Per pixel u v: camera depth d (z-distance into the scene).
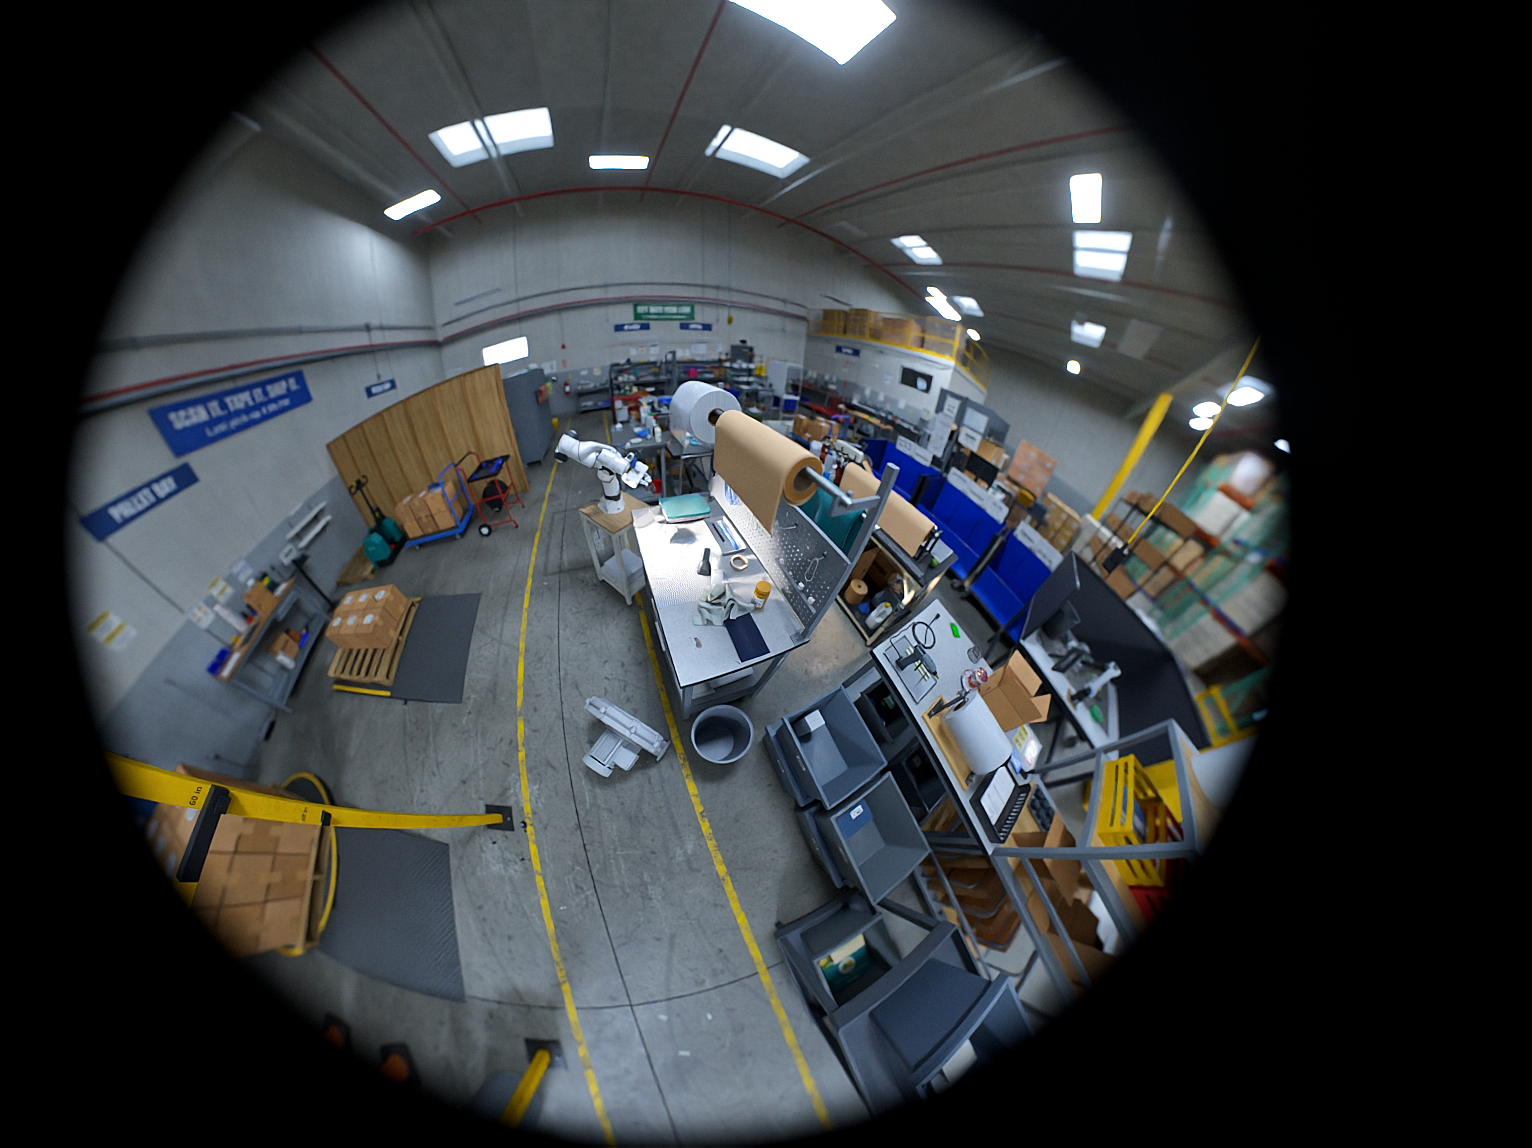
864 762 0.803
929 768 0.750
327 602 1.569
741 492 0.885
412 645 1.586
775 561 1.120
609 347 7.103
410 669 1.402
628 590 2.133
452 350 5.210
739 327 7.587
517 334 5.834
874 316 5.466
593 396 8.003
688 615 1.147
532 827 0.794
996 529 1.779
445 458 3.045
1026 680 0.396
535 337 6.118
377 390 2.819
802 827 0.799
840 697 1.056
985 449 2.050
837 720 1.051
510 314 5.322
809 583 0.925
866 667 0.993
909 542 1.413
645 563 1.398
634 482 1.335
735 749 1.232
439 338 4.739
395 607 1.618
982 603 1.651
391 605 1.565
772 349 8.352
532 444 4.373
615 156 1.668
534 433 4.261
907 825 0.416
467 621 1.974
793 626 1.075
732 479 0.932
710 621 1.120
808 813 0.741
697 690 1.478
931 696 0.679
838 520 0.798
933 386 4.163
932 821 0.484
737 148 1.829
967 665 0.720
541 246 4.171
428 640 1.689
